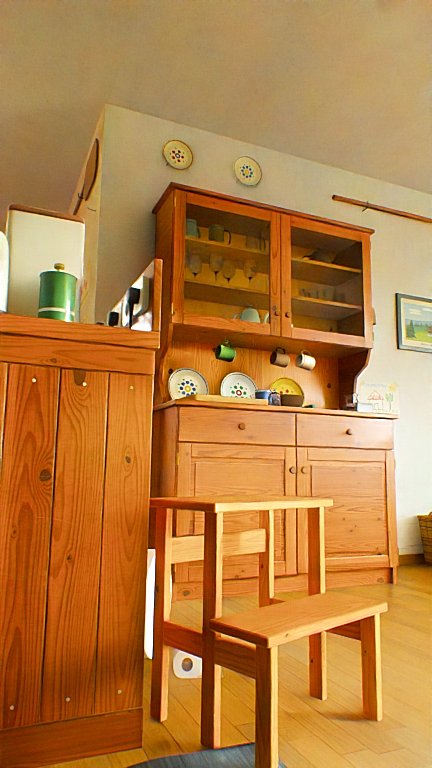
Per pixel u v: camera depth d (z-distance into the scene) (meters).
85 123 3.136
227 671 1.496
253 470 2.485
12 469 1.050
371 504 2.723
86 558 1.082
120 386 1.158
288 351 3.127
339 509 2.643
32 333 1.096
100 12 2.376
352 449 2.721
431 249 3.802
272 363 2.911
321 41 2.519
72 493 1.089
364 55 2.599
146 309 1.251
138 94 2.889
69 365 1.119
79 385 1.123
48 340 1.109
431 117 3.041
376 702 1.210
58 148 3.383
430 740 1.122
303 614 1.138
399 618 2.076
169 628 1.204
